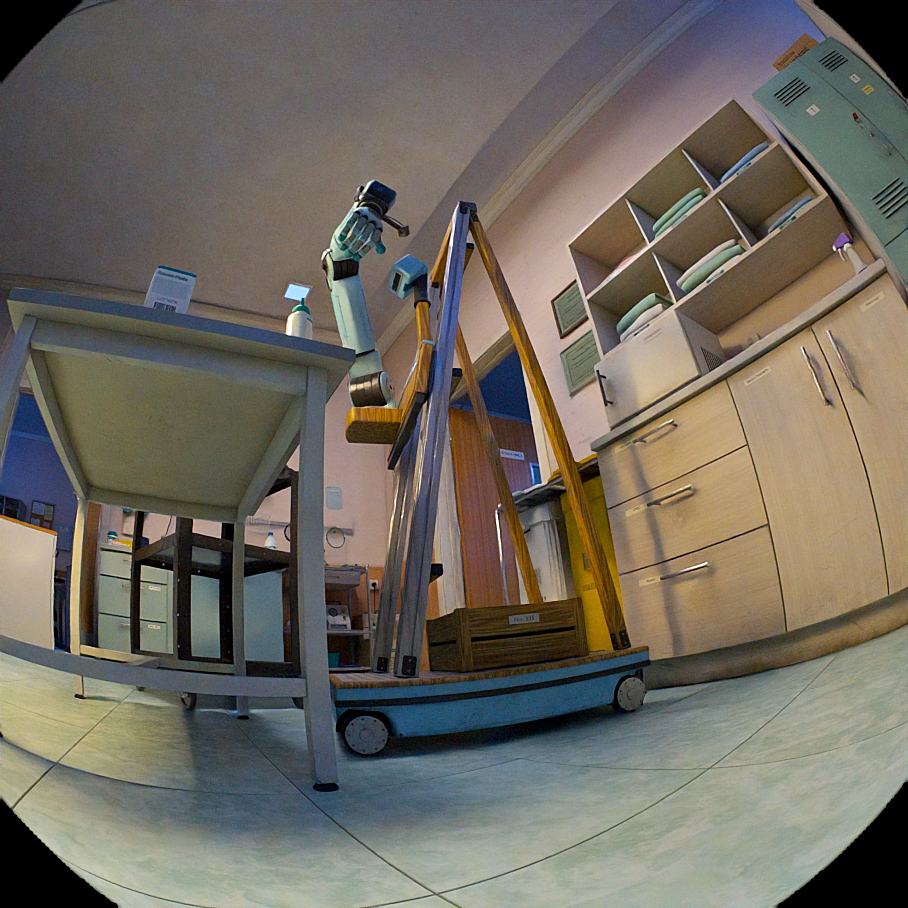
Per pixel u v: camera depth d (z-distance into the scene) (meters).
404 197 2.997
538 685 0.977
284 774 0.660
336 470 4.263
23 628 1.648
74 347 0.641
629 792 0.449
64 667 0.456
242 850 0.304
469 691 0.942
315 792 0.567
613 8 1.833
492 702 0.942
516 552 1.634
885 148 0.661
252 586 3.006
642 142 2.211
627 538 1.496
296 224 3.093
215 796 0.472
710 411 1.292
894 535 0.727
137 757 0.572
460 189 3.296
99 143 2.003
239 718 1.288
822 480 0.947
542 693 0.975
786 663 0.967
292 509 2.078
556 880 0.252
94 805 0.281
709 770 0.436
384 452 4.578
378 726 0.878
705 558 1.229
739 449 1.190
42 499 4.647
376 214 1.003
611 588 1.180
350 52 1.946
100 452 1.110
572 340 2.590
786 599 0.974
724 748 0.505
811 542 0.946
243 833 0.354
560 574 1.911
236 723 1.191
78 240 2.680
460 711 0.918
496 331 3.227
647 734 0.745
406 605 1.033
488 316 3.368
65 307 0.610
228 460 1.225
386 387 1.530
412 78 2.161
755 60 1.426
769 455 1.102
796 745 0.383
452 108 2.377
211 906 0.162
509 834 0.383
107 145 2.047
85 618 2.182
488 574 3.488
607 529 1.712
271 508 3.813
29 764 0.286
